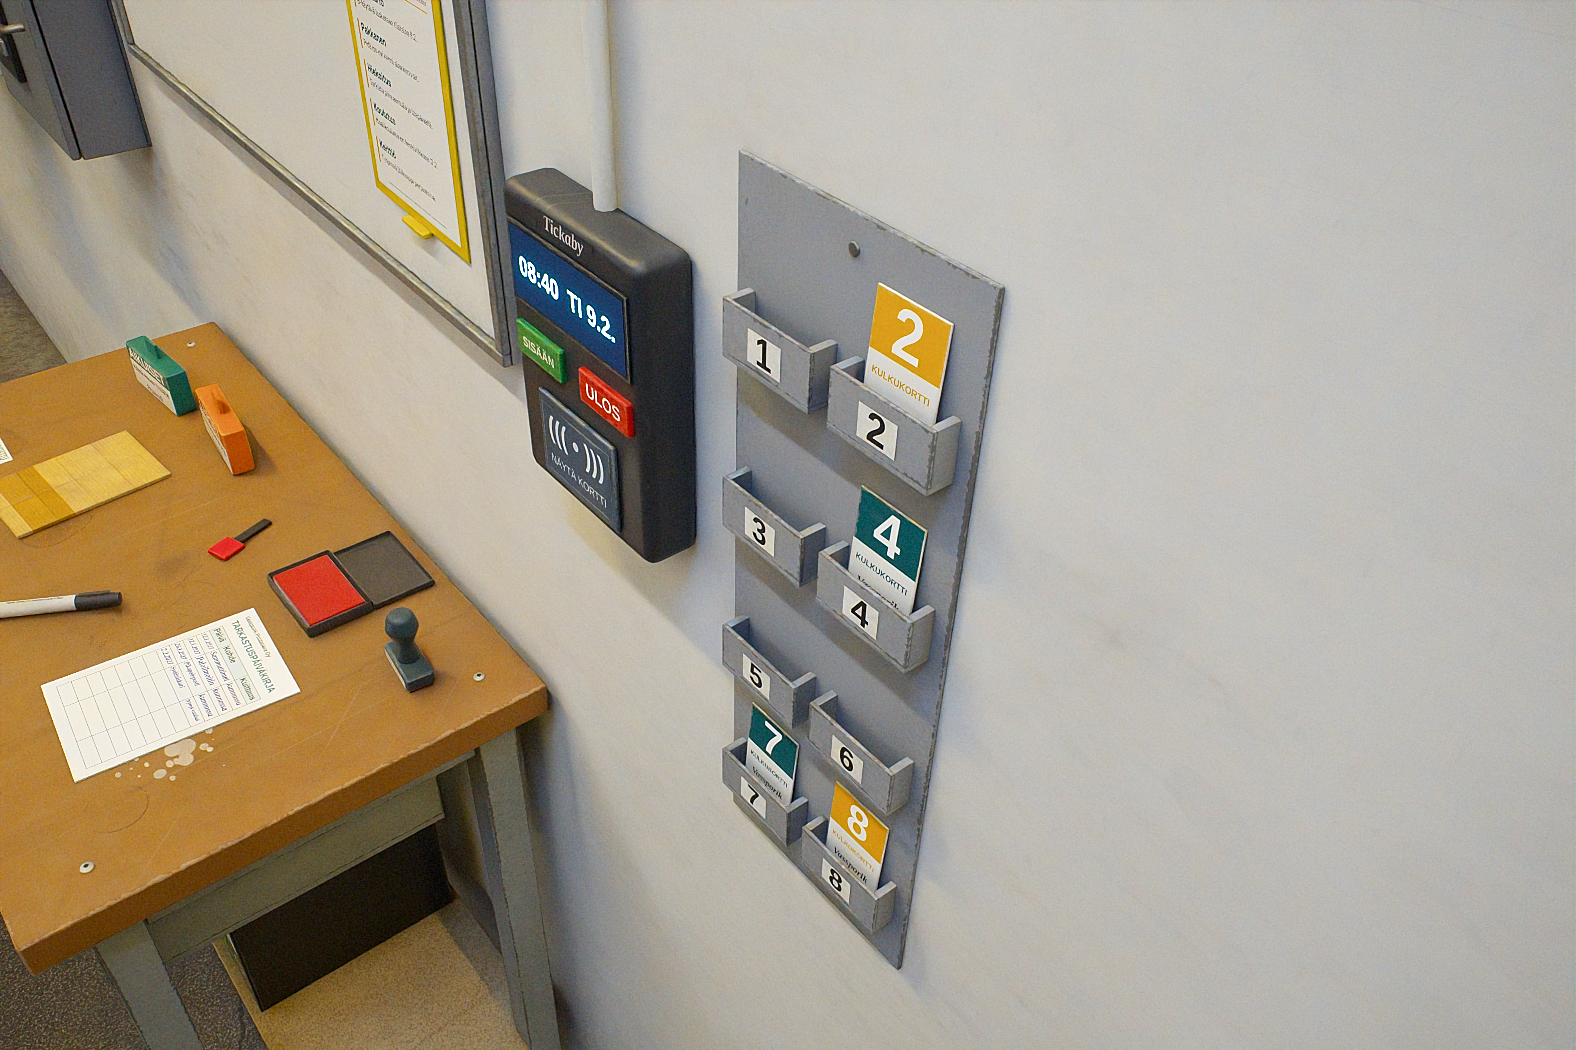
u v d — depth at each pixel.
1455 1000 0.551
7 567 1.417
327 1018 1.729
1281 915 0.615
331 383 1.537
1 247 3.594
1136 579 0.605
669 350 0.823
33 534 1.462
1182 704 0.613
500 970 1.793
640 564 1.039
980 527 0.681
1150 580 0.598
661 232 0.820
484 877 1.892
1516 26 0.390
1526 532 0.448
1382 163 0.438
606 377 0.858
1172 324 0.533
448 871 2.075
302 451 1.604
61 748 1.217
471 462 1.259
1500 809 0.498
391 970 1.788
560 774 1.416
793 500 0.811
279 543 1.463
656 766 1.180
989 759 0.757
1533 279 0.414
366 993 1.760
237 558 1.440
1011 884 0.789
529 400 0.974
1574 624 0.447
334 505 1.520
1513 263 0.417
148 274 2.141
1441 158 0.422
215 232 1.694
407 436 1.386
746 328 0.741
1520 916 0.509
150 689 1.277
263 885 1.316
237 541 1.454
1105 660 0.644
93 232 2.391
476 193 0.968
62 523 1.479
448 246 1.060
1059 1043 0.816
